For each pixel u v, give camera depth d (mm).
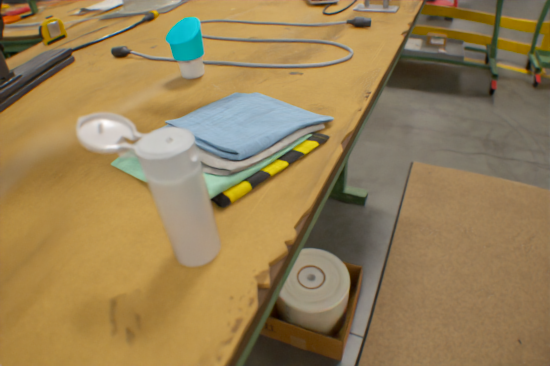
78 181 345
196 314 220
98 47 744
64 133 430
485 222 1409
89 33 876
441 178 1652
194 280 241
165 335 210
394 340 1060
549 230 1329
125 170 349
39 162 381
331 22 708
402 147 1888
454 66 2752
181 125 378
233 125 376
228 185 296
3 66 525
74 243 277
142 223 290
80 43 802
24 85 567
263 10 879
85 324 217
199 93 493
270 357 1054
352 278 1198
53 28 846
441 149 1848
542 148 1798
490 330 1038
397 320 1111
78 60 684
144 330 213
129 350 203
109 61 649
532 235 1323
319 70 529
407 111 2202
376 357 1023
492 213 1445
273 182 320
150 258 259
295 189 310
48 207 315
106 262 259
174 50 506
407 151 1856
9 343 204
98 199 319
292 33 696
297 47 624
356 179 1699
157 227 285
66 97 528
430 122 2076
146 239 275
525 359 940
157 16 908
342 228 1450
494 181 1606
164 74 564
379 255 1328
